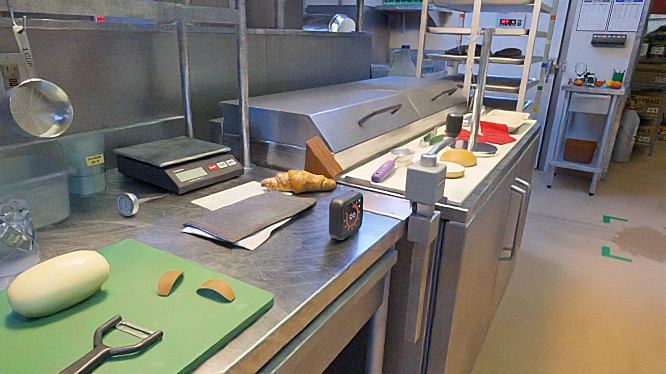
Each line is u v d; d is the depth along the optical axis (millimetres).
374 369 1040
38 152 938
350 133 1151
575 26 3907
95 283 537
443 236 964
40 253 680
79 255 539
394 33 4790
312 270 657
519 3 1871
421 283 905
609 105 3473
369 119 1266
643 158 4990
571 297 2229
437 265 1002
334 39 1908
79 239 729
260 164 1187
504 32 1920
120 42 1076
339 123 1140
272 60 1581
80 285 522
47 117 689
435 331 1039
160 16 824
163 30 1166
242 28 1022
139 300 550
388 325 1105
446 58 2089
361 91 1539
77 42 990
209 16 923
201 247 716
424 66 4550
